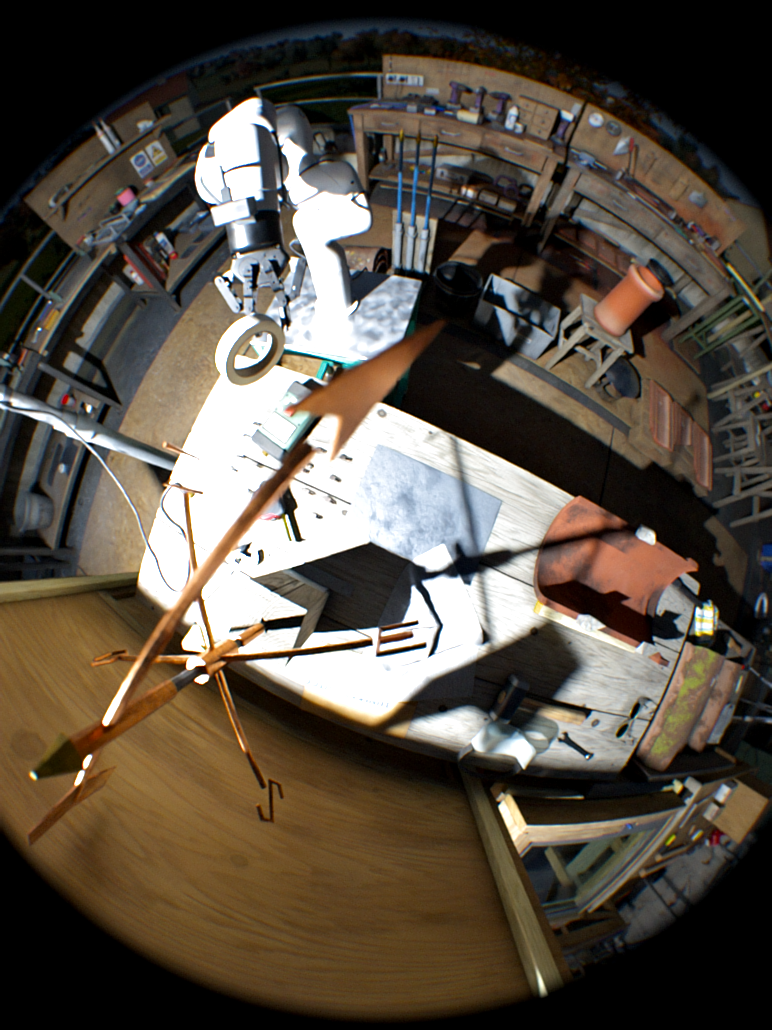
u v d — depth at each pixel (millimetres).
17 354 660
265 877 181
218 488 542
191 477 545
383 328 665
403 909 181
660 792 480
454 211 1580
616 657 506
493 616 520
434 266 1504
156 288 1224
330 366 1278
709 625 585
